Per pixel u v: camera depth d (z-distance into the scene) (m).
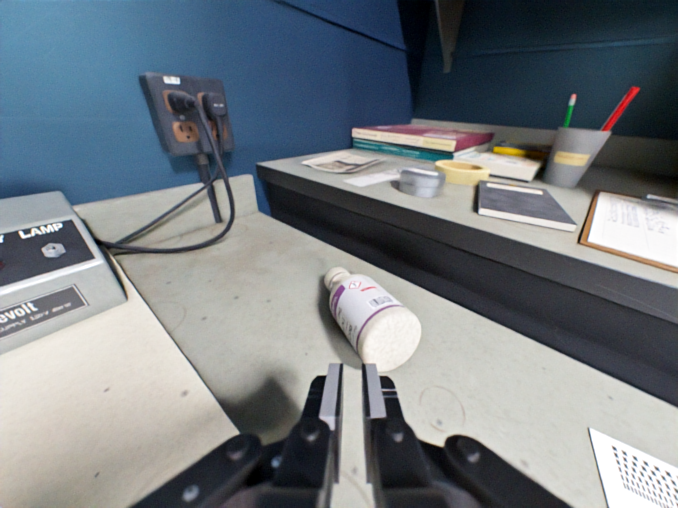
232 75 0.431
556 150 0.460
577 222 0.317
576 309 0.272
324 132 0.644
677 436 0.196
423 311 0.303
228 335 0.259
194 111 0.344
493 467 0.059
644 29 0.580
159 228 0.410
